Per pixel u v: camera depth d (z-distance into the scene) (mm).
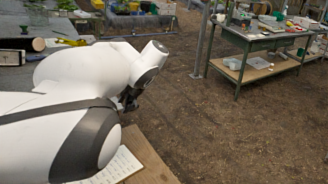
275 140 2271
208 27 5245
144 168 724
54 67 279
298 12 11544
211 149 1892
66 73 282
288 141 2311
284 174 1859
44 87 269
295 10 10751
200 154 1795
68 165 231
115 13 3450
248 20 2879
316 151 2266
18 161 217
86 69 298
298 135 2453
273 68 3376
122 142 791
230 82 3153
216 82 3036
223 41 4654
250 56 3567
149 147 821
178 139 1867
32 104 242
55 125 235
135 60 598
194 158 1731
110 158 276
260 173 1797
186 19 5358
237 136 2163
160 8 4101
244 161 1877
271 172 1841
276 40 2938
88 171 246
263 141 2205
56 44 1188
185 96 2512
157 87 2482
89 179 623
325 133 2620
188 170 1597
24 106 237
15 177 219
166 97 2371
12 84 769
